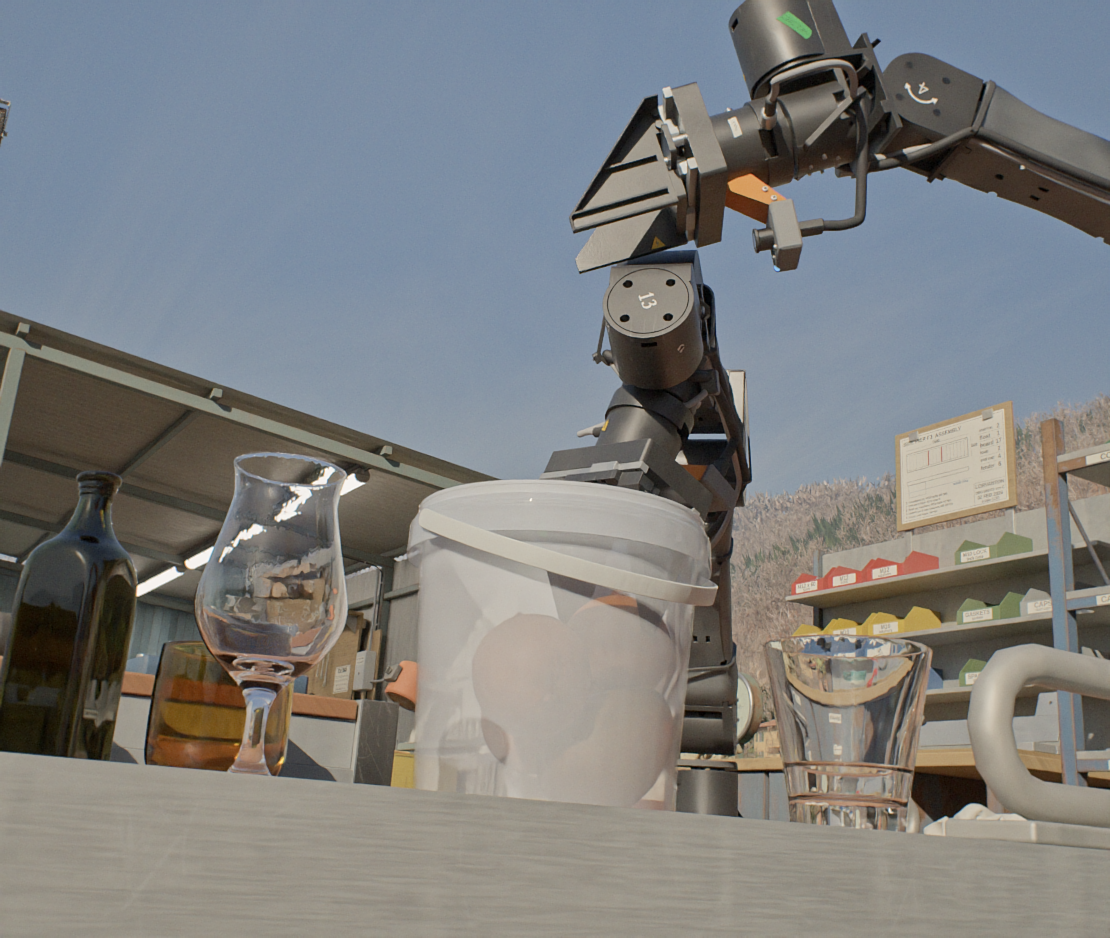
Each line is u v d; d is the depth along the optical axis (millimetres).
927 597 3893
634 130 812
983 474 3788
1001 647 3615
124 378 5331
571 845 313
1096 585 3394
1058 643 2847
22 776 247
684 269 794
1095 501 3454
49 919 244
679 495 796
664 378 808
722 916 334
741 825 345
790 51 816
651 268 799
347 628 7988
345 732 1500
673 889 327
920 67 841
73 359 5228
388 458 6105
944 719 3733
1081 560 3394
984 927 389
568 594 838
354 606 8077
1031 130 834
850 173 868
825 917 354
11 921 240
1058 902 411
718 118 817
